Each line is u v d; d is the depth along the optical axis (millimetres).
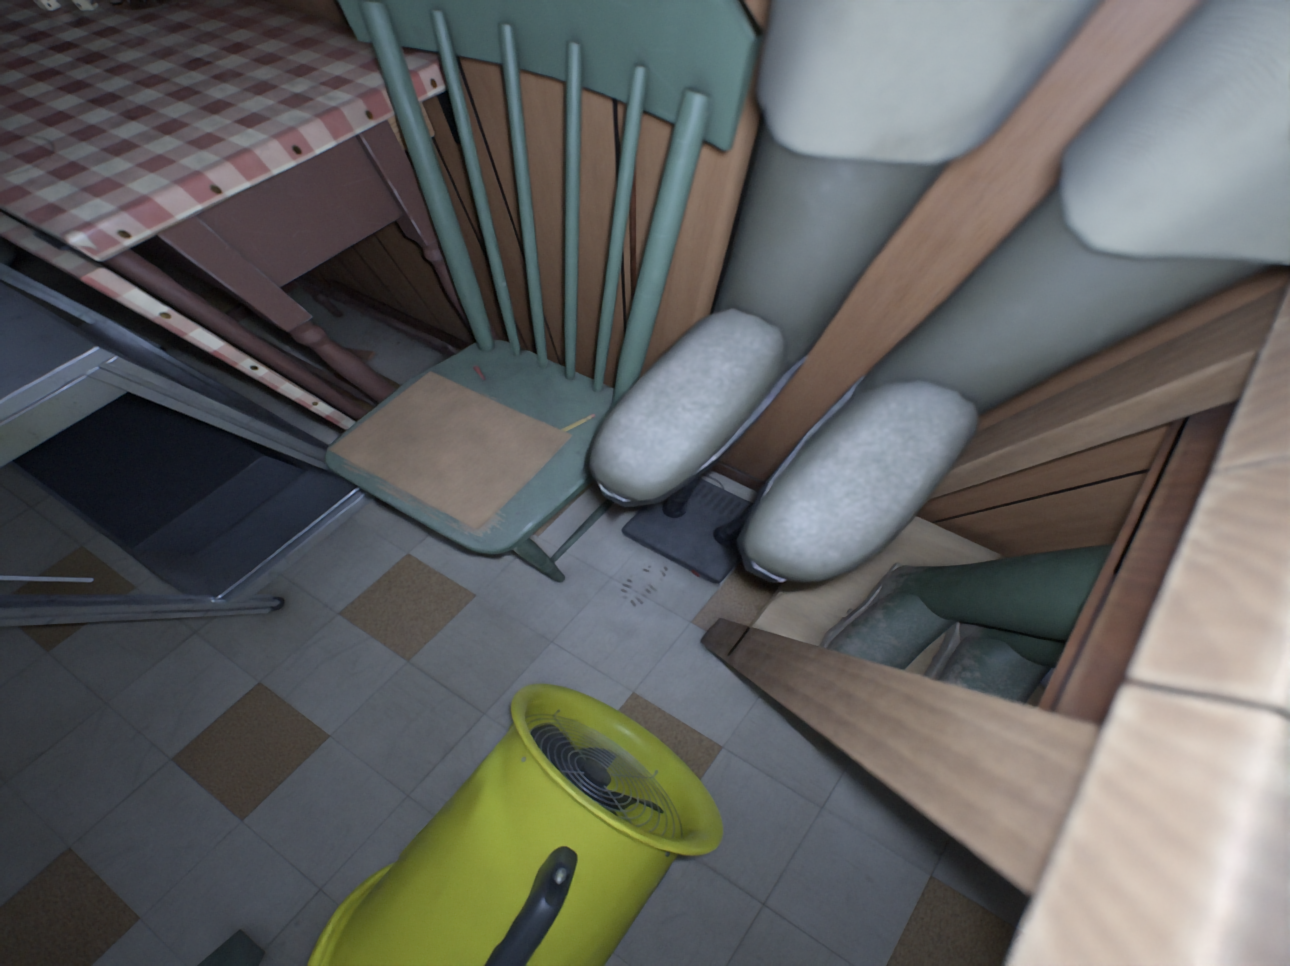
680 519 897
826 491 243
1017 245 172
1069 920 106
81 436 782
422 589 909
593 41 272
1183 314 292
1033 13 116
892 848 727
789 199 187
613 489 288
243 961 653
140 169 321
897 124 145
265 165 342
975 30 122
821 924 688
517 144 350
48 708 820
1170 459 278
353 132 371
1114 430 312
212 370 1148
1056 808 149
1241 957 86
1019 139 256
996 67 128
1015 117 248
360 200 470
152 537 708
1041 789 157
